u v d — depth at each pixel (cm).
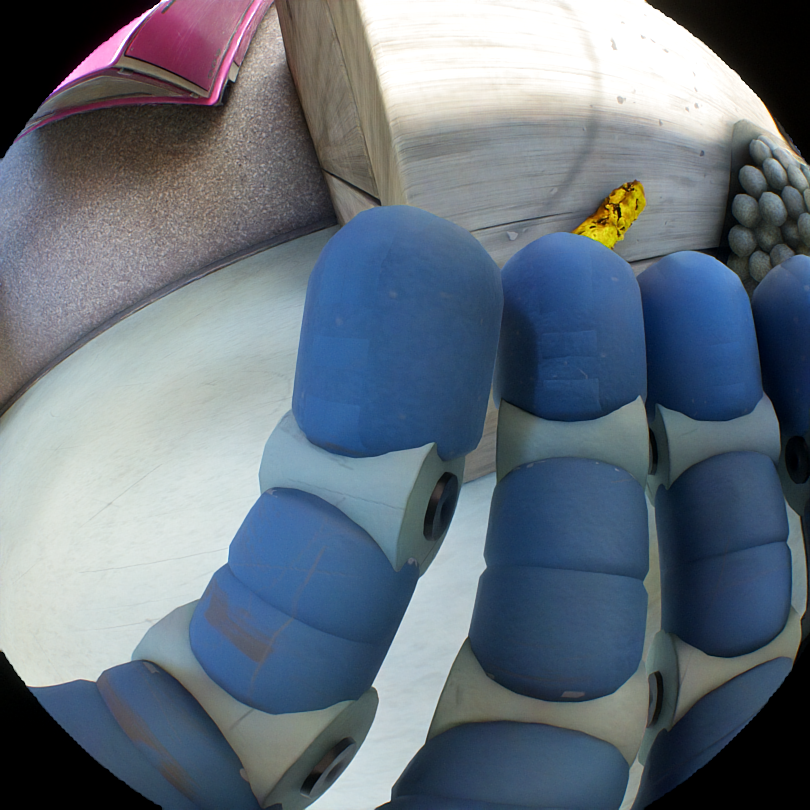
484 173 6.7
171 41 15.5
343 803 7.0
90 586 16.3
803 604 5.6
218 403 28.9
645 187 7.5
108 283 69.9
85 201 51.4
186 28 15.7
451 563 14.9
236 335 39.1
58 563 18.1
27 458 33.9
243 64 44.7
